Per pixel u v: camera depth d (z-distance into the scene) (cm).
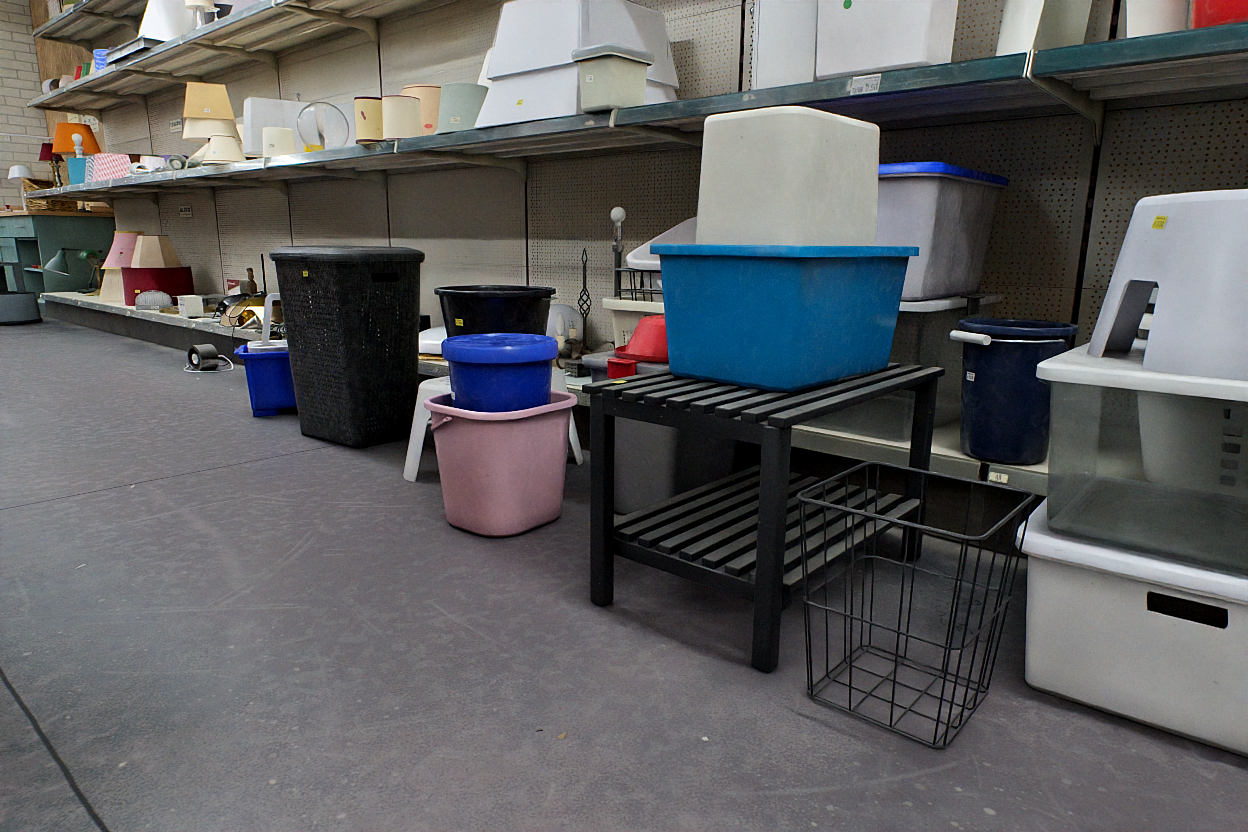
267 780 90.4
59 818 84.2
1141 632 99.5
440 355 284.2
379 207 384.1
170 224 562.6
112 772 91.5
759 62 185.5
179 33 423.1
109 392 317.0
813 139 119.6
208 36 394.3
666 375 140.0
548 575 146.8
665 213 269.8
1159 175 176.8
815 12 174.5
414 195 363.6
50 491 192.6
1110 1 177.7
